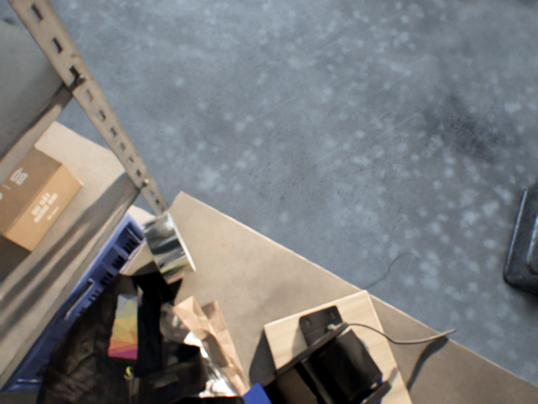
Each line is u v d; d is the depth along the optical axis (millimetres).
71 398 891
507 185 1944
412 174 1960
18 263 873
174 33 2183
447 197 1927
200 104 2066
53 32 556
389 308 945
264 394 478
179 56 2144
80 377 899
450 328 1763
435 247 1861
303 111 2055
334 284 960
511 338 1752
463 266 1837
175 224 1001
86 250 880
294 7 2230
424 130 2025
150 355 865
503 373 907
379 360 898
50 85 610
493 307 1788
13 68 617
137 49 2155
